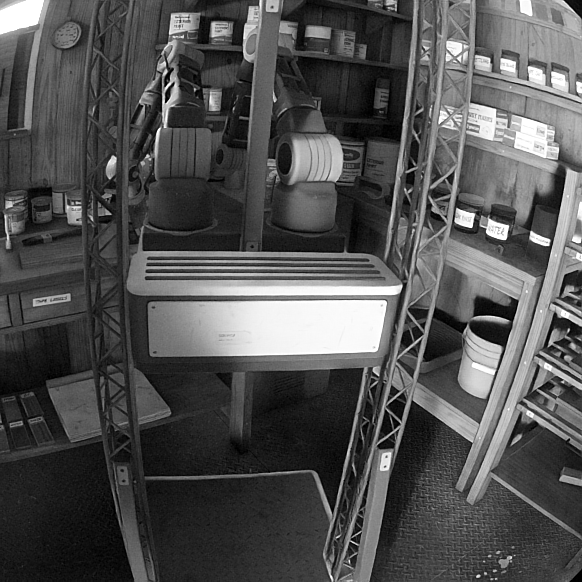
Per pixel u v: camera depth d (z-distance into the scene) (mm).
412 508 1766
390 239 962
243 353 864
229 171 1448
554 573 1344
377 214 2001
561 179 1774
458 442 2129
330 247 1155
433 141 779
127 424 1748
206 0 1763
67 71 1595
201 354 850
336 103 2310
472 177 2144
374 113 2368
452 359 2111
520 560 1473
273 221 1172
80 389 1862
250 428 1952
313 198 1111
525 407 1550
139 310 802
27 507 1537
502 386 1636
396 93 2396
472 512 1739
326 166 1103
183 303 806
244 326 843
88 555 1412
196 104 1108
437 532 1651
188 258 898
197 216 1087
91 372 1962
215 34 1753
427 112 785
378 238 2701
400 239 1925
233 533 1402
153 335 820
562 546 1486
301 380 2266
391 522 1700
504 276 1571
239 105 1311
